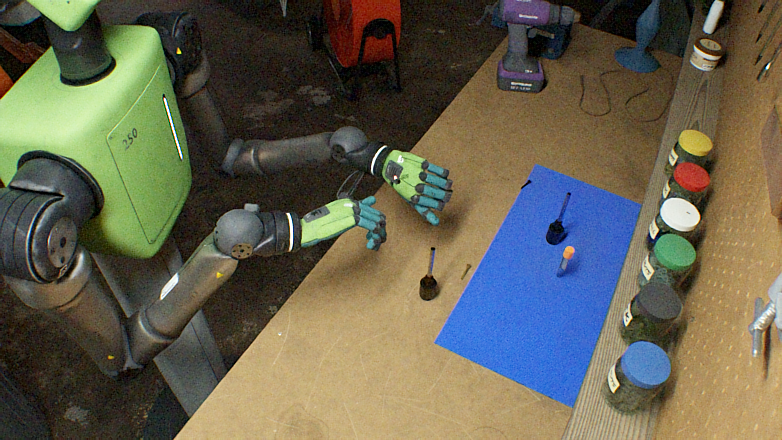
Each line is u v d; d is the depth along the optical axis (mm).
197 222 2299
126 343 872
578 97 1459
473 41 3388
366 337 946
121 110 703
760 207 584
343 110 2855
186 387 1267
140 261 935
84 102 664
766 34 867
